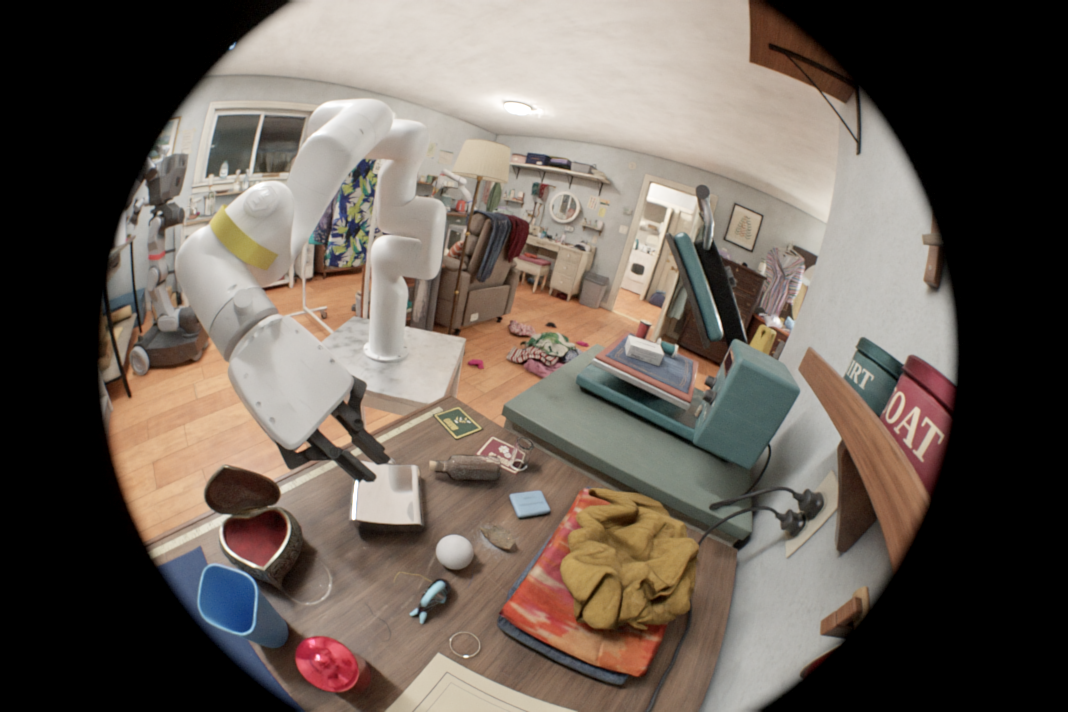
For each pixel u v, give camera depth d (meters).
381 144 0.440
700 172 3.390
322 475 0.365
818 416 0.371
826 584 0.153
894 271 0.214
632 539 0.284
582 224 4.367
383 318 0.729
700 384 2.976
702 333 0.495
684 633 0.249
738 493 0.460
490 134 4.643
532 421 0.550
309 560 0.250
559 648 0.200
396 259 0.666
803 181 1.975
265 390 0.205
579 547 0.271
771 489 0.288
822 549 0.199
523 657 0.221
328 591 0.227
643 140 3.143
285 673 0.112
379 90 2.621
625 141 3.435
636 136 3.082
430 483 0.419
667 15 0.769
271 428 0.201
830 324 0.427
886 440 0.088
